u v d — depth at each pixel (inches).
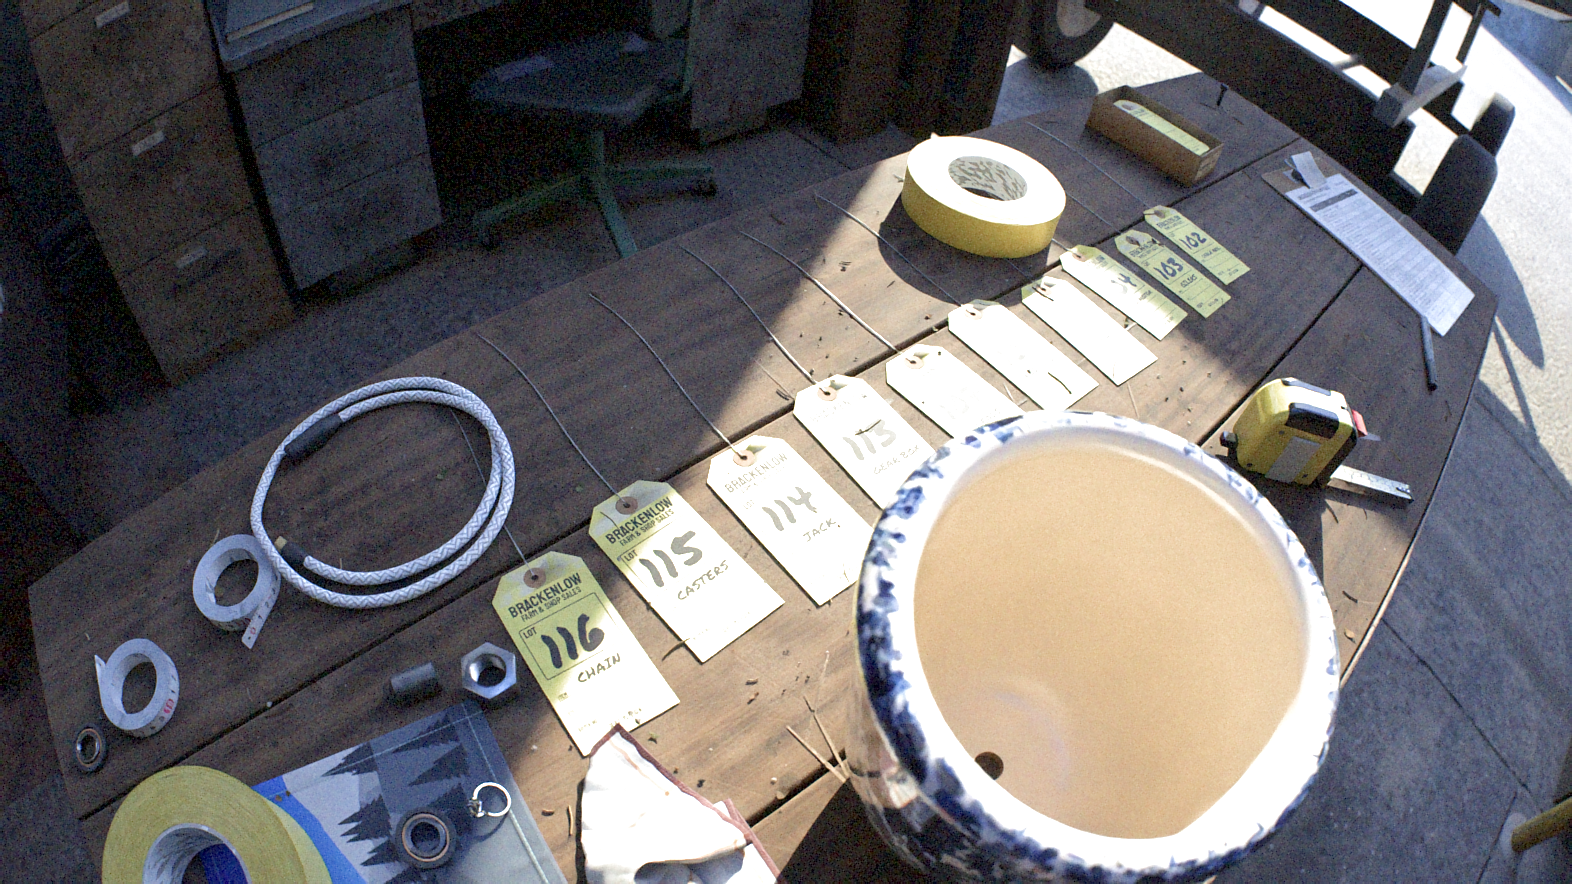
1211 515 12.63
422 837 14.26
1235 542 12.40
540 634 17.53
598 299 24.31
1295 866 44.68
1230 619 12.85
